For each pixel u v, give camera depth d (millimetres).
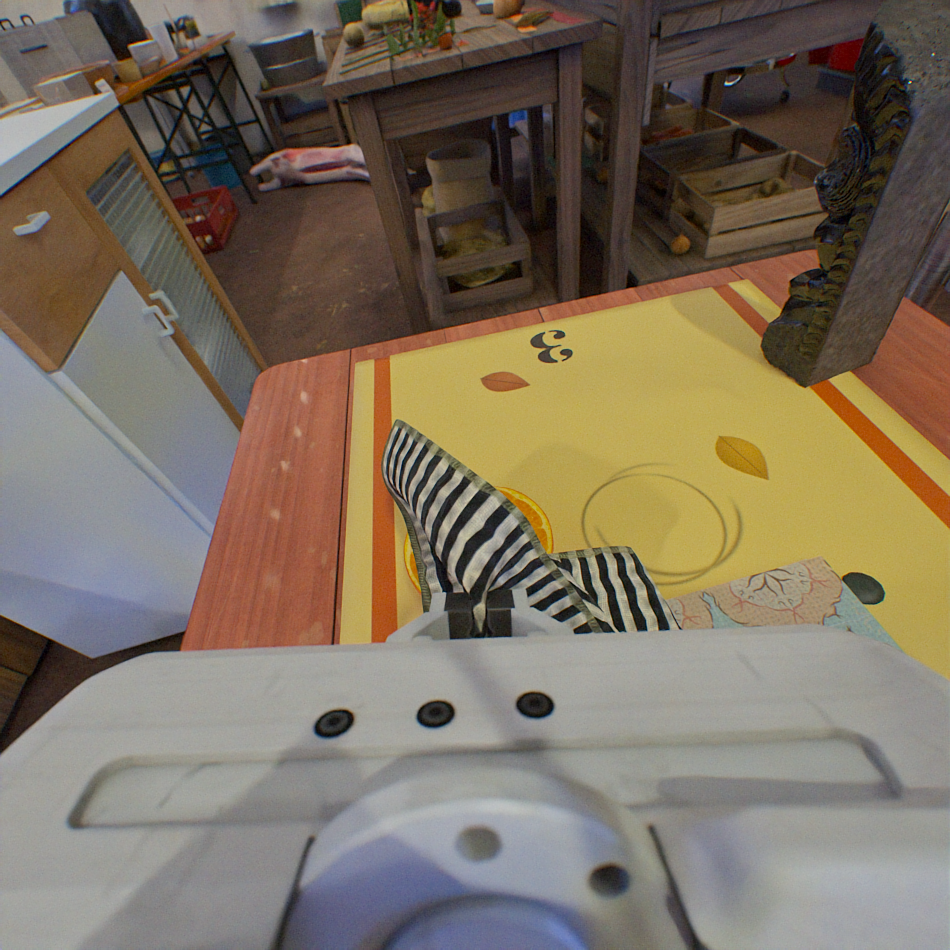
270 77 3415
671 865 66
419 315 1488
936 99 199
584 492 273
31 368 586
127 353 752
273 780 88
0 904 66
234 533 295
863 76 210
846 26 1057
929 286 384
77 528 783
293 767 91
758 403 297
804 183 2183
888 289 265
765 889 57
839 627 203
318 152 3211
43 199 662
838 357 289
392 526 279
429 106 1116
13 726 1069
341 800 83
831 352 284
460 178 1677
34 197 646
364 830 64
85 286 698
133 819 81
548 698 102
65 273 663
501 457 301
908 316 328
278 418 364
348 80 1018
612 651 117
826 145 2417
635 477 274
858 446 264
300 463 327
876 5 1037
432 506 180
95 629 986
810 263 388
